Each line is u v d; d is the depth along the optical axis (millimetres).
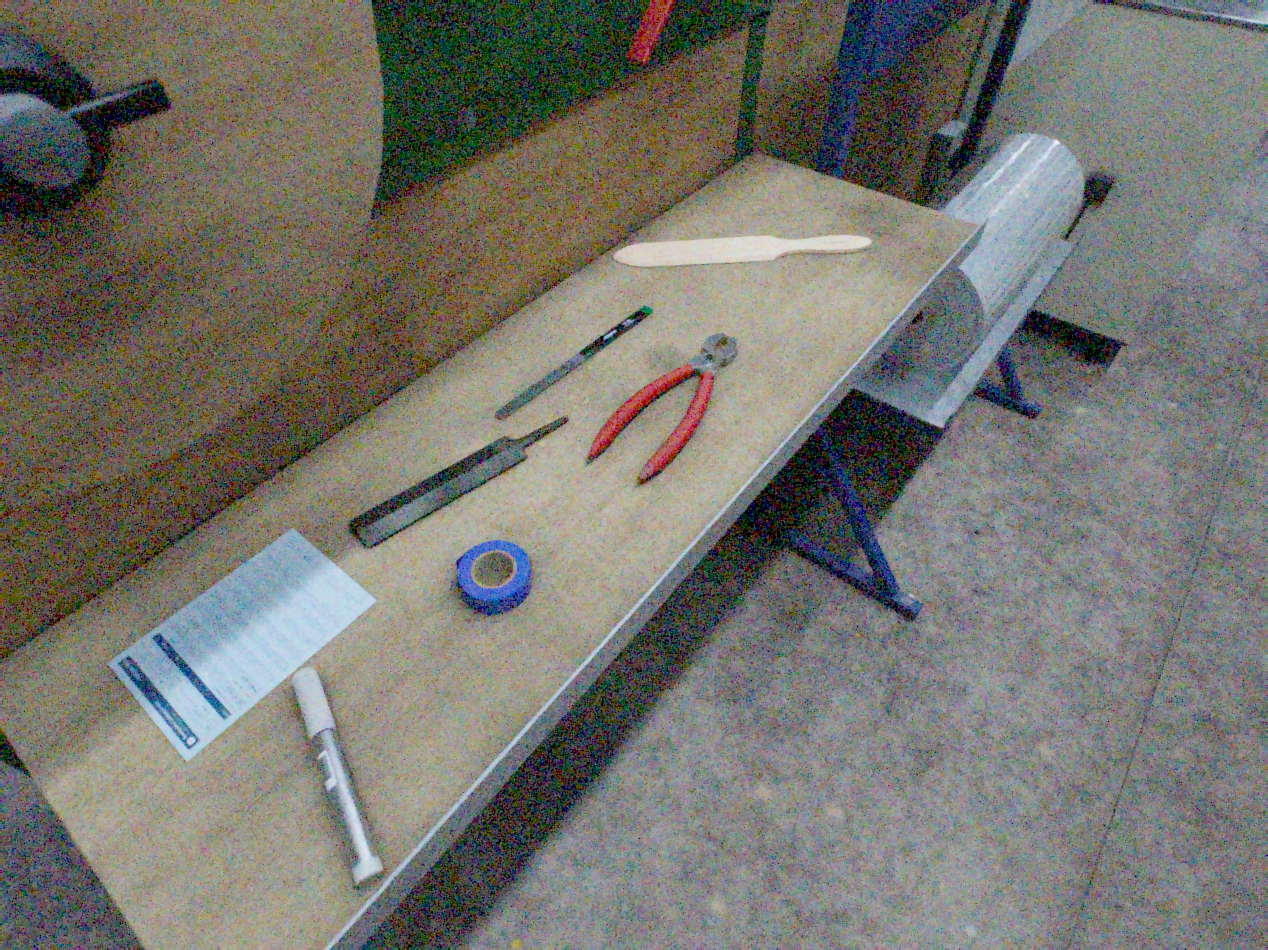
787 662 1354
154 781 445
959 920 1075
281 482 607
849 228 868
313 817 430
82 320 283
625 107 750
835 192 927
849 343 723
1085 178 1662
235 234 314
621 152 780
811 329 738
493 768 437
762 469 597
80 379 292
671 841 1151
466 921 1080
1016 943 1055
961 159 1533
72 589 520
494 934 1069
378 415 660
